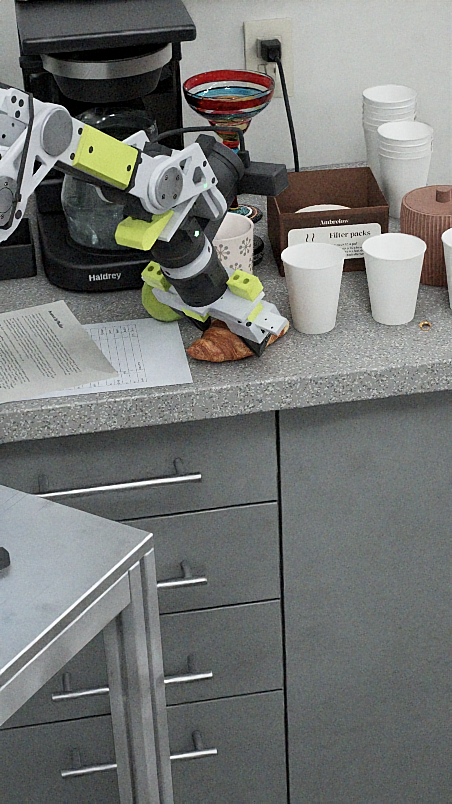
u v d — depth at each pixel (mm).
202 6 2133
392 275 1768
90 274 1893
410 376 1733
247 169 1674
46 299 1905
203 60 2171
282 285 1913
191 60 2168
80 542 1424
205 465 1791
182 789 2029
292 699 1986
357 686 1994
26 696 1313
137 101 2183
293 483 1824
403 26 2196
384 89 2152
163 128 2209
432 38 2212
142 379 1717
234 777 2034
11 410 1670
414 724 2042
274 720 1998
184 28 1774
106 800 2016
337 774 2063
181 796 2034
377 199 1968
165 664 1923
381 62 2217
